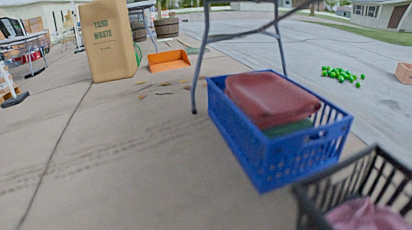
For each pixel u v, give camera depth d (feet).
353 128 3.080
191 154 2.836
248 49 8.703
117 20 5.143
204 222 1.907
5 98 5.809
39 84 7.137
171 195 2.227
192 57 7.833
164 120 3.698
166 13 26.661
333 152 2.290
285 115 2.332
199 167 2.603
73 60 10.724
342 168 1.614
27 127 3.834
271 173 2.381
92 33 5.187
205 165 2.629
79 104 4.674
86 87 5.782
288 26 19.202
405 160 2.232
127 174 2.538
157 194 2.244
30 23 23.039
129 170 2.603
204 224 1.887
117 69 5.898
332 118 3.419
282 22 24.231
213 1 2.918
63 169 2.616
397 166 1.479
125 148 3.026
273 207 1.991
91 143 3.177
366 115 3.418
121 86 5.505
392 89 4.595
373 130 2.966
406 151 2.387
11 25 7.896
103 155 2.893
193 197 2.190
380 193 1.643
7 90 5.702
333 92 4.409
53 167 2.648
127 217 1.968
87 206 2.069
